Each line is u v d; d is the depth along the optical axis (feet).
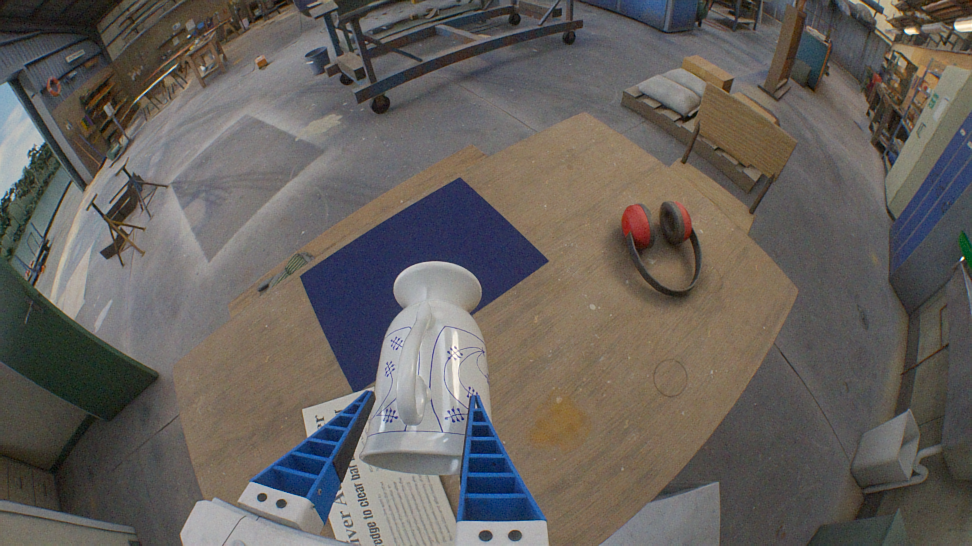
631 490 1.341
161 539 2.722
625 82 7.492
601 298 1.902
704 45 9.456
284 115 8.494
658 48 8.901
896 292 3.280
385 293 2.067
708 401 1.498
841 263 4.111
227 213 6.476
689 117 6.586
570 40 8.835
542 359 1.762
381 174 6.296
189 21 19.847
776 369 3.530
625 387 1.623
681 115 5.997
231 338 2.013
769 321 1.651
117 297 5.783
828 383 3.128
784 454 2.857
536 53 8.647
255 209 6.353
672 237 1.957
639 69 7.927
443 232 2.261
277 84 10.199
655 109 6.242
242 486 1.474
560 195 2.333
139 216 7.535
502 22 10.527
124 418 3.992
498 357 1.795
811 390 3.187
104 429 3.798
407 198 3.776
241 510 0.285
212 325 4.955
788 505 2.405
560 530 1.292
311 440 0.426
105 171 12.460
